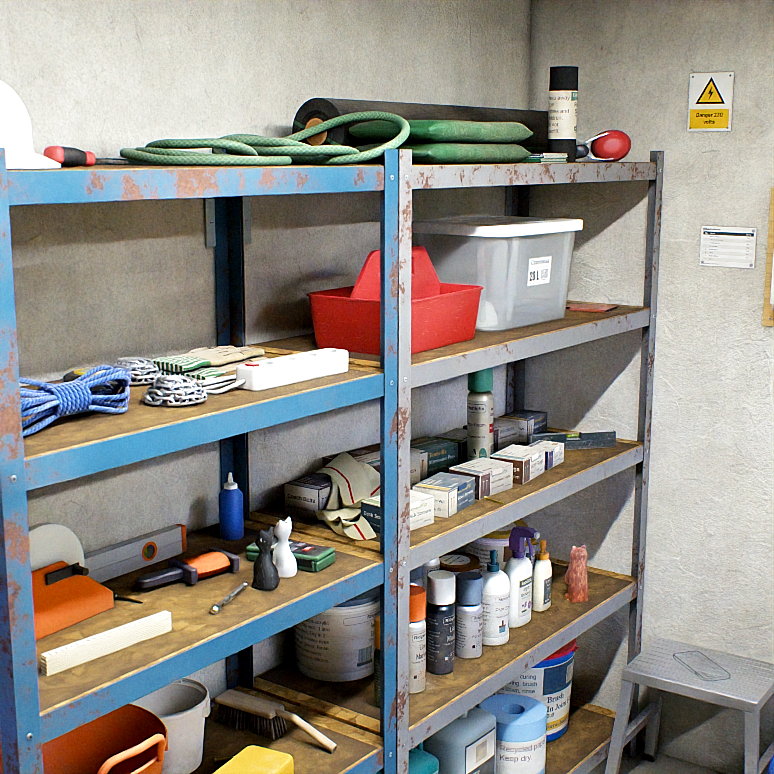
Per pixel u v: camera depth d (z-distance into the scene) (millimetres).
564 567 3485
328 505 2613
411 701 2634
